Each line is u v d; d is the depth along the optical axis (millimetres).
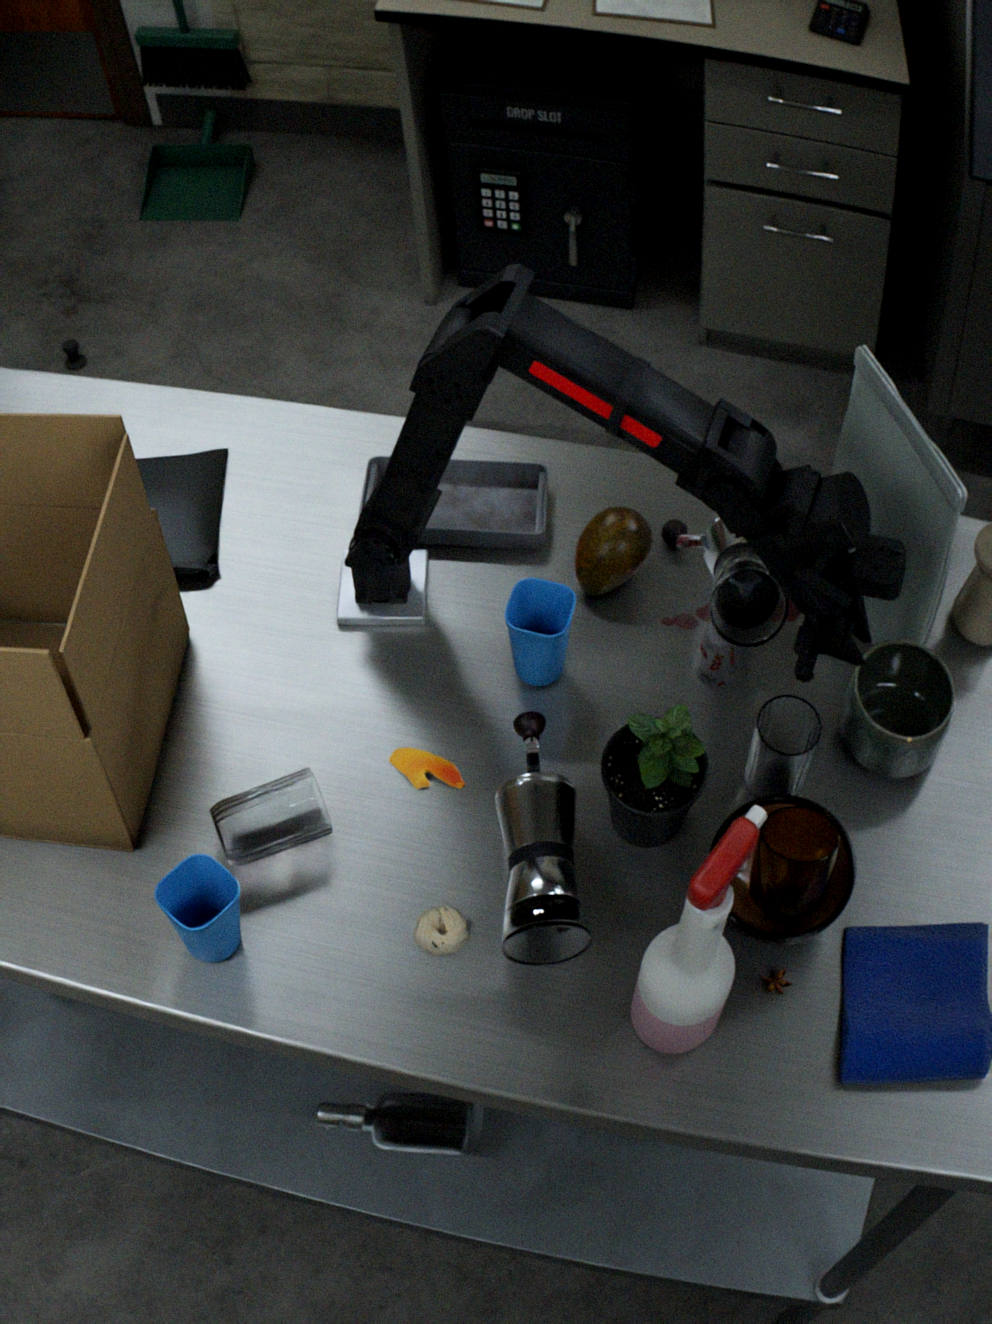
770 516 1128
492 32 2796
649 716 1248
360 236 3262
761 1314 1736
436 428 1290
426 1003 1290
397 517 1419
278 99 3487
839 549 1099
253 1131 1904
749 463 1109
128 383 1854
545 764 1397
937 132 2277
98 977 1395
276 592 1606
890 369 2648
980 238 2033
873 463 1255
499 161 2776
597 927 1283
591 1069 1206
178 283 3317
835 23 2176
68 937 1429
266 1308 1984
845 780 1284
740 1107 1138
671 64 2843
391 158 3403
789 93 2235
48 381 1893
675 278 2946
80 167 3677
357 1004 1309
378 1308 1937
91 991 1391
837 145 2266
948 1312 1621
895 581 1089
